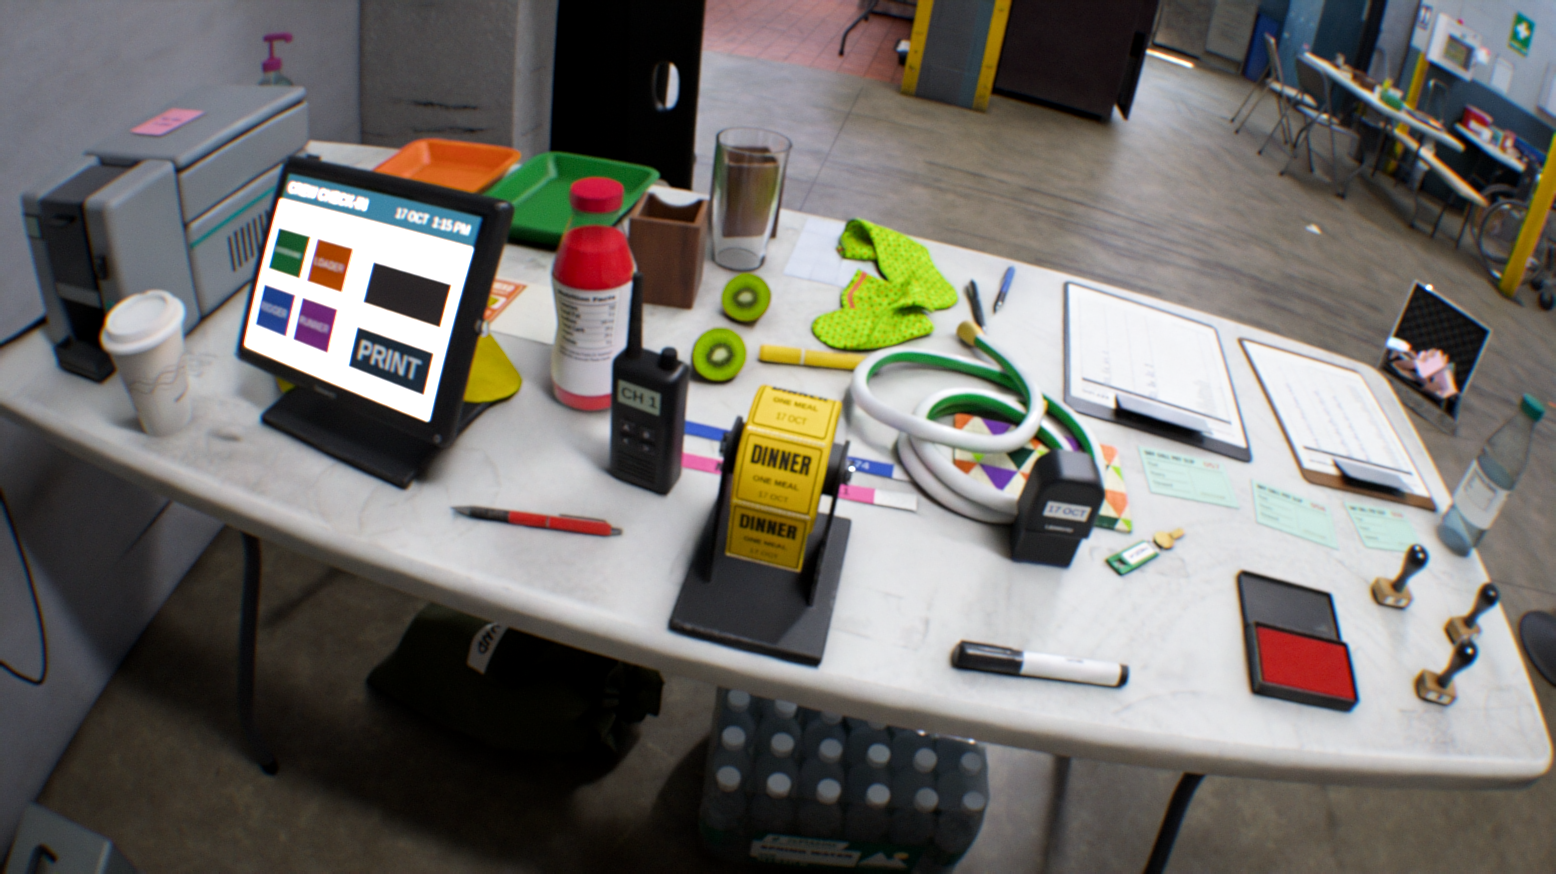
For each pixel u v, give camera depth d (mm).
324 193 665
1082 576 723
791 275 1059
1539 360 3534
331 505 654
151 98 1033
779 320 974
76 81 845
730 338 858
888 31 5839
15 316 850
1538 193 3861
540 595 625
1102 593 710
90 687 1104
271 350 682
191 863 965
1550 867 1177
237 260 849
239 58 1225
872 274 1092
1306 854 1273
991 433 858
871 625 652
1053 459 684
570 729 1212
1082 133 4510
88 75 867
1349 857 1262
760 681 617
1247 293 3171
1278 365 1088
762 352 895
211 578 1409
